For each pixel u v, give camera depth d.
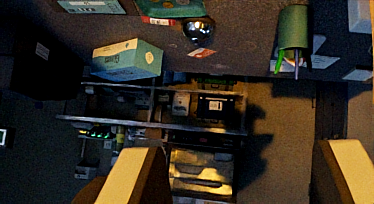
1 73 0.886
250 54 1.012
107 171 3.588
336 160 0.050
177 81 3.286
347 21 0.735
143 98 3.483
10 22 0.903
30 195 3.657
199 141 3.011
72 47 1.129
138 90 3.245
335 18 0.730
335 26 0.768
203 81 3.179
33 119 3.831
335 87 2.731
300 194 3.267
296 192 3.277
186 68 1.223
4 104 3.709
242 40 0.913
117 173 0.055
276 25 0.801
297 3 0.689
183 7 0.756
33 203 3.634
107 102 3.744
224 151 2.964
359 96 2.459
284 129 3.413
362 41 0.826
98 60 1.087
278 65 0.700
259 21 0.790
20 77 0.917
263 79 3.546
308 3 0.683
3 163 3.752
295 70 0.721
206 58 1.091
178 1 0.724
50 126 3.784
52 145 3.735
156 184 0.058
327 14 0.717
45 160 3.712
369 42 0.825
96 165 3.551
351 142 0.054
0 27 0.905
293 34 0.677
